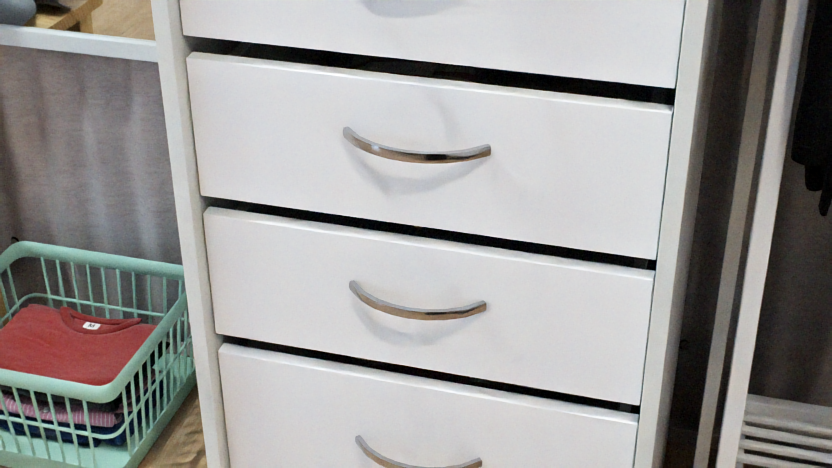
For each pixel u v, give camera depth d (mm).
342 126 1063
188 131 1104
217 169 1123
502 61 990
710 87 1363
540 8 959
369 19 1005
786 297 1620
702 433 1576
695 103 945
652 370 1079
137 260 1846
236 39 1049
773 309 1632
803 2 1007
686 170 974
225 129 1098
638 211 1024
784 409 1519
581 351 1111
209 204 1171
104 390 1583
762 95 1257
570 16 955
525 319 1110
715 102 1528
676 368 1741
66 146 1836
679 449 1768
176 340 1964
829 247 1577
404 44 1007
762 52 1227
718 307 1442
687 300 1681
